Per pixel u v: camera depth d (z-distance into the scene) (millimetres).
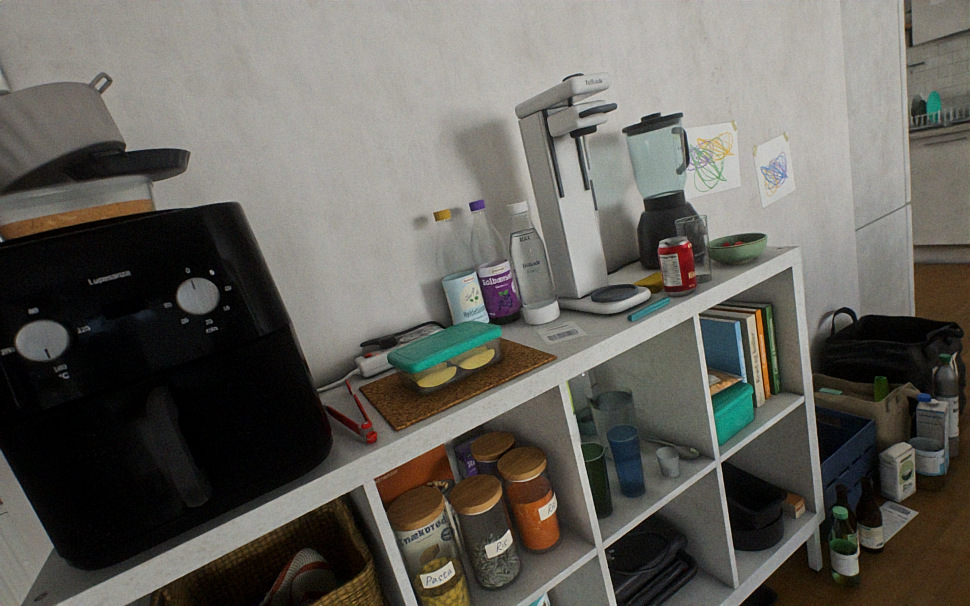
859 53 2011
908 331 1890
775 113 1691
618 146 1356
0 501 867
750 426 1156
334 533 1008
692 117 1490
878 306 2297
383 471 690
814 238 1884
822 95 1821
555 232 1078
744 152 1628
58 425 503
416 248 1094
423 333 1065
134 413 534
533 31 1189
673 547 1177
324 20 957
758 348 1199
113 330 521
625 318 959
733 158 1602
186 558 578
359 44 993
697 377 1034
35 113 563
